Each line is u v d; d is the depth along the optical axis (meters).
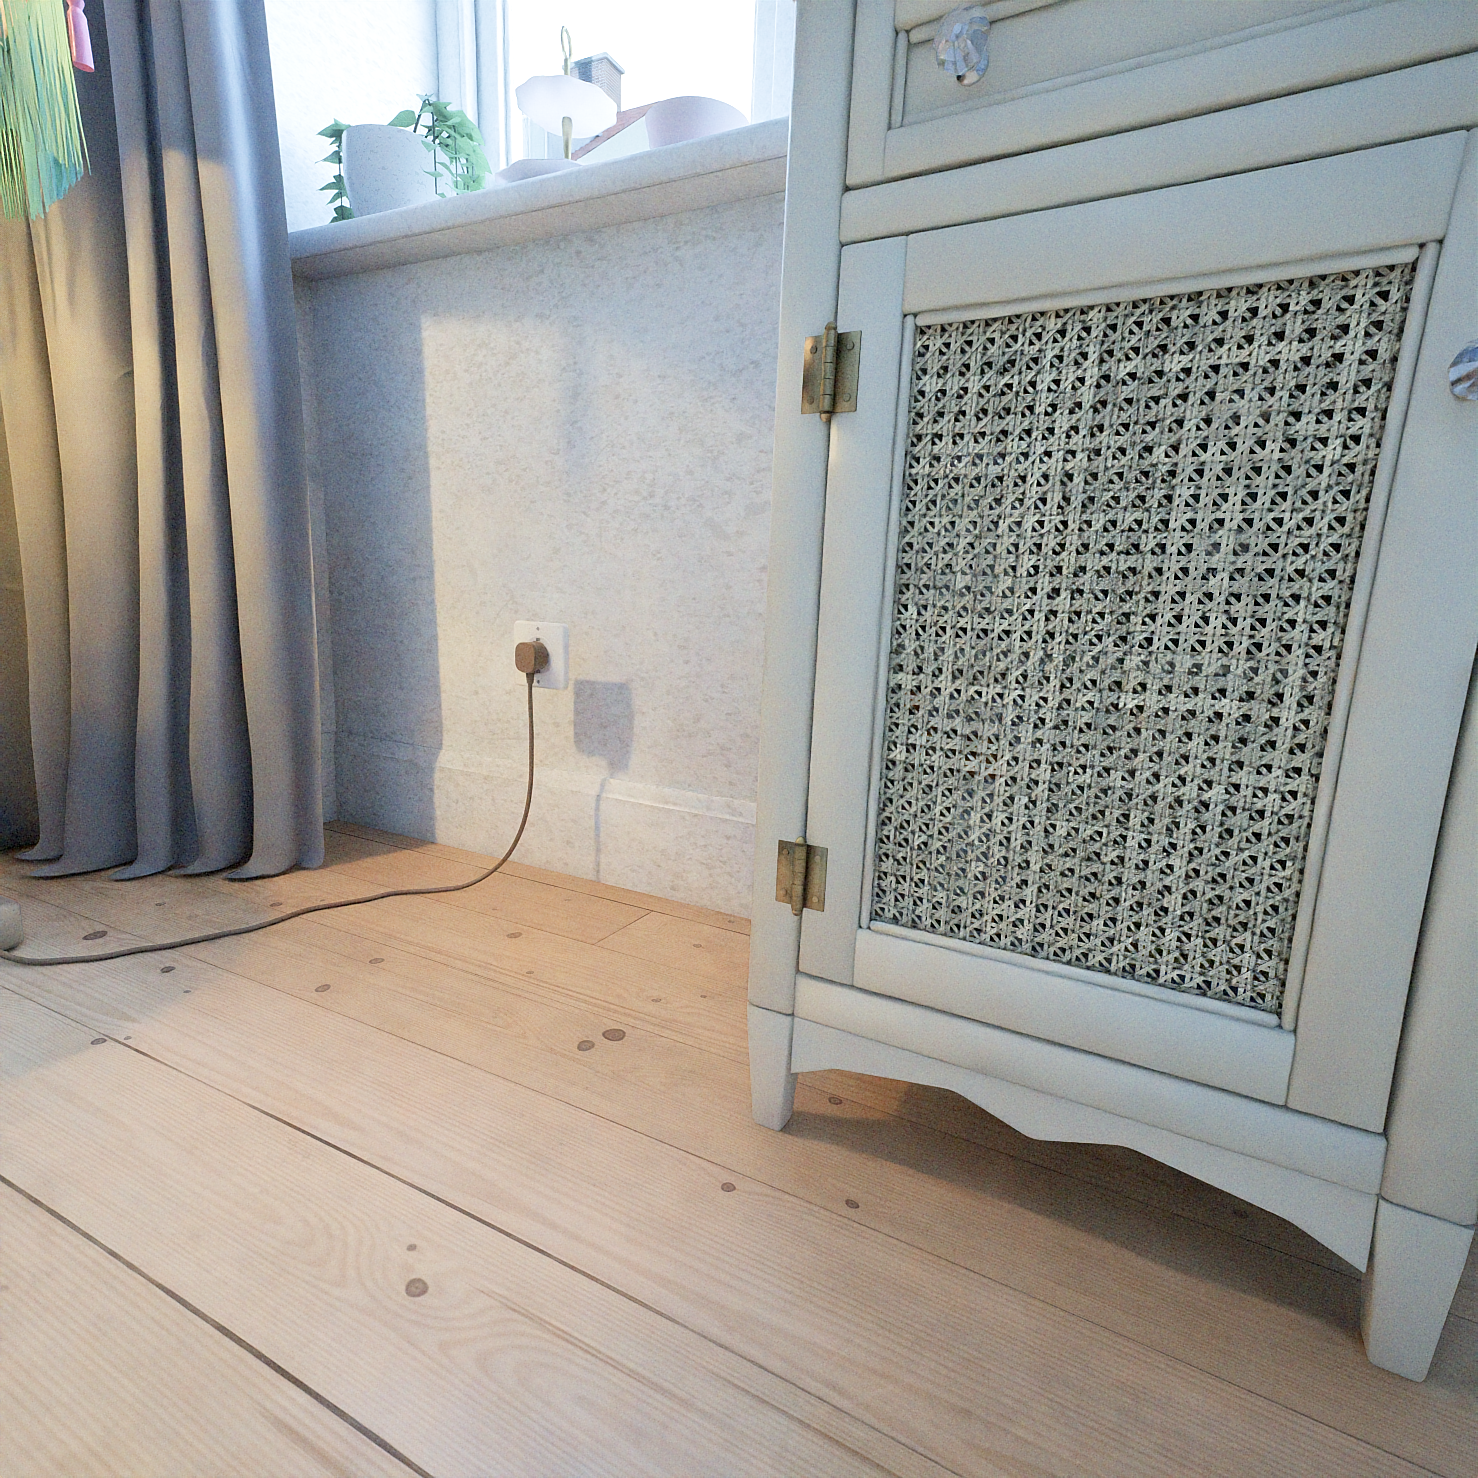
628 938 0.935
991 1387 0.427
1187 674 0.477
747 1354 0.438
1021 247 0.453
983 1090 0.531
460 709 1.211
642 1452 0.388
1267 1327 0.473
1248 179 0.405
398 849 1.211
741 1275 0.486
